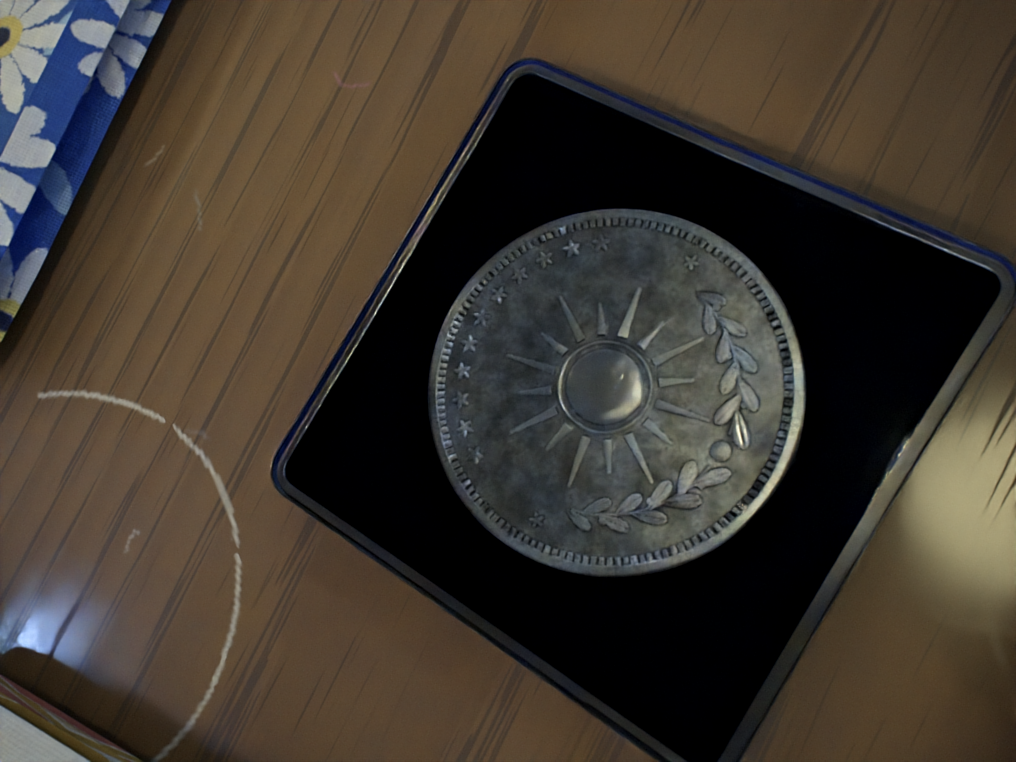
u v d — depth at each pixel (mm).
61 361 141
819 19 117
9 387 143
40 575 136
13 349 144
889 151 112
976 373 105
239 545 128
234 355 133
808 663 105
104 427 137
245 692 124
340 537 124
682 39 122
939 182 110
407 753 116
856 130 114
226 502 129
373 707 118
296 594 124
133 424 136
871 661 103
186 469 132
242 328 133
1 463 141
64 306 143
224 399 132
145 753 126
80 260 144
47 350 143
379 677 119
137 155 144
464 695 115
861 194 112
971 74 111
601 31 125
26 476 140
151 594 130
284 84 139
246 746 122
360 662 120
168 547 131
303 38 139
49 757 118
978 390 105
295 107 137
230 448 131
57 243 146
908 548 104
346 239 131
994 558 102
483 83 129
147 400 136
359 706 119
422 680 117
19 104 135
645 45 123
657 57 122
